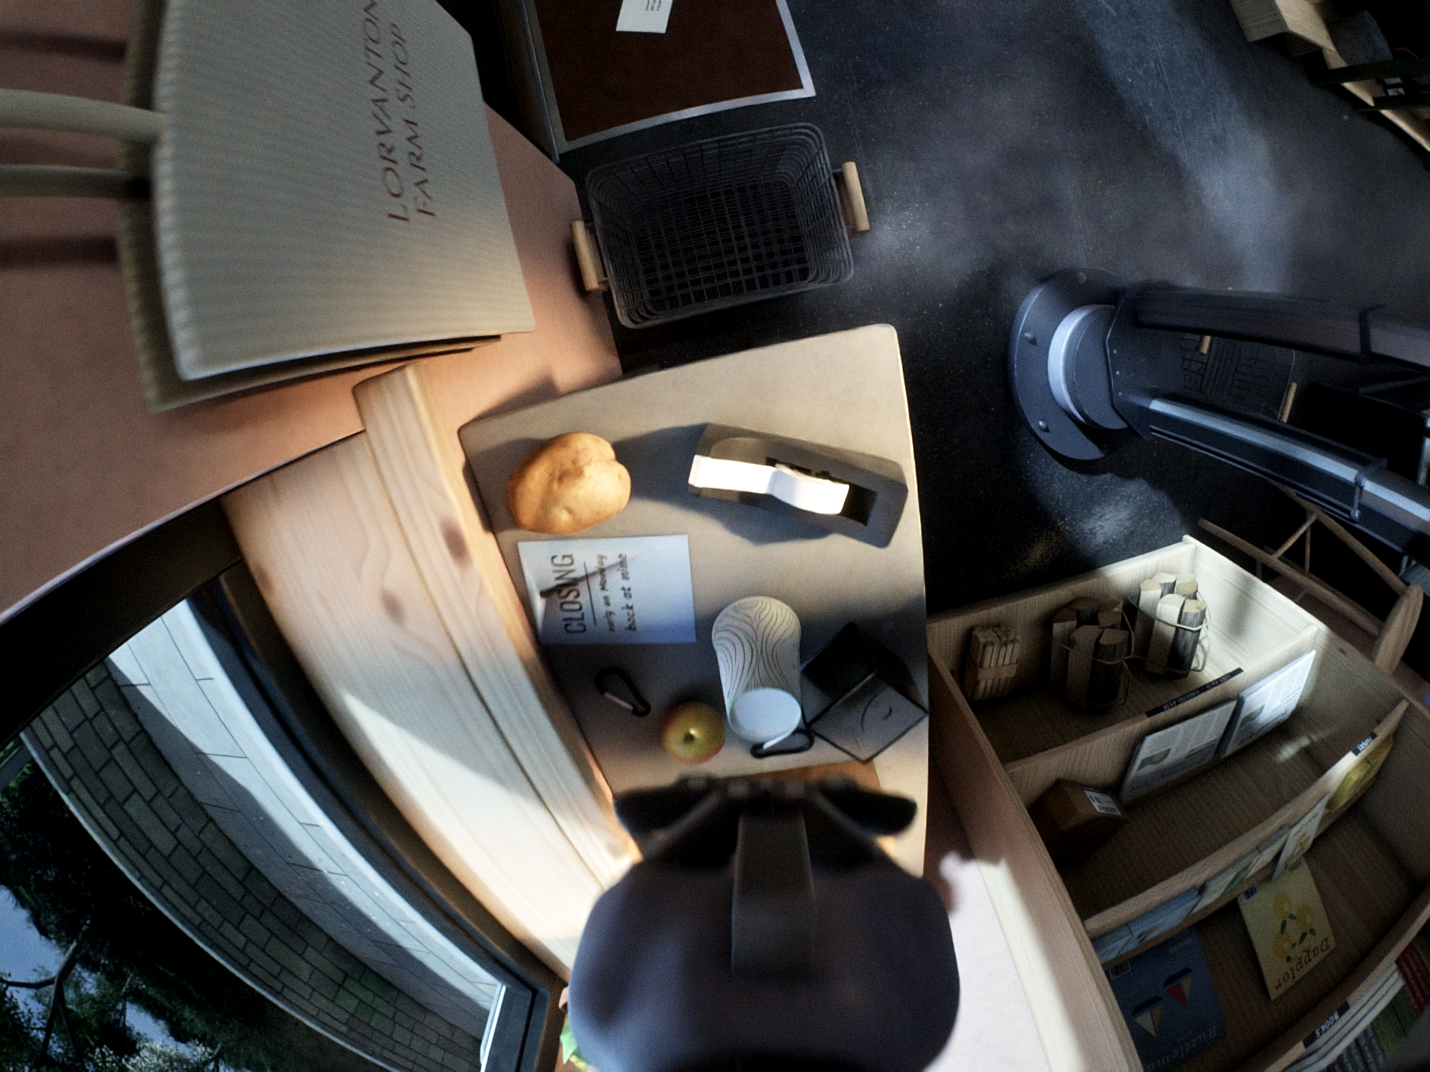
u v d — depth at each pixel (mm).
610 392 390
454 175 286
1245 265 921
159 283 107
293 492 301
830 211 811
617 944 92
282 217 138
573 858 435
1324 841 491
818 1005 69
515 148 624
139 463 128
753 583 448
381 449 290
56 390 85
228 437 180
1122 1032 314
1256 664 731
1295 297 474
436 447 292
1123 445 1101
